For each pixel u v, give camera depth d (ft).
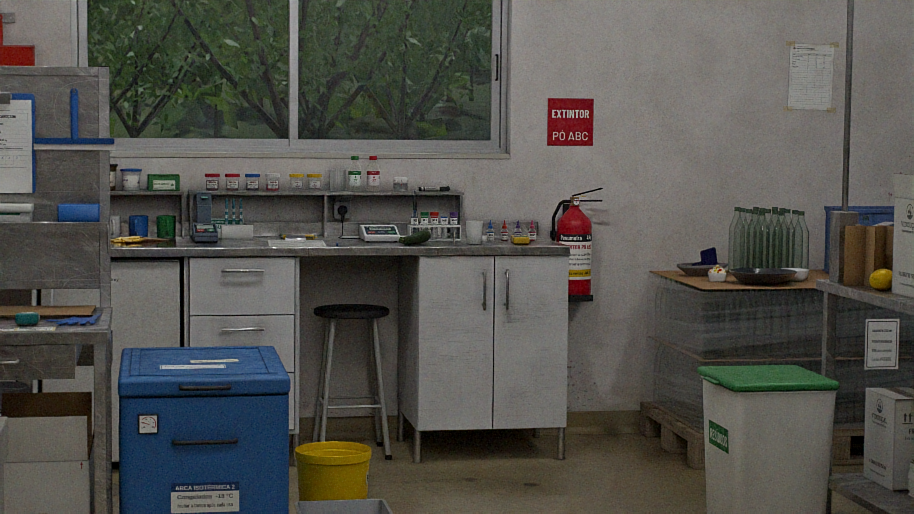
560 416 23.224
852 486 18.865
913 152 25.934
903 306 17.110
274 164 24.251
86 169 18.146
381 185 24.545
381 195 24.557
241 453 16.621
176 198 24.049
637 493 21.366
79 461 16.455
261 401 16.613
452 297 22.823
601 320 25.291
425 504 20.656
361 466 18.792
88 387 22.162
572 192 25.050
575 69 24.904
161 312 22.246
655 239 25.333
